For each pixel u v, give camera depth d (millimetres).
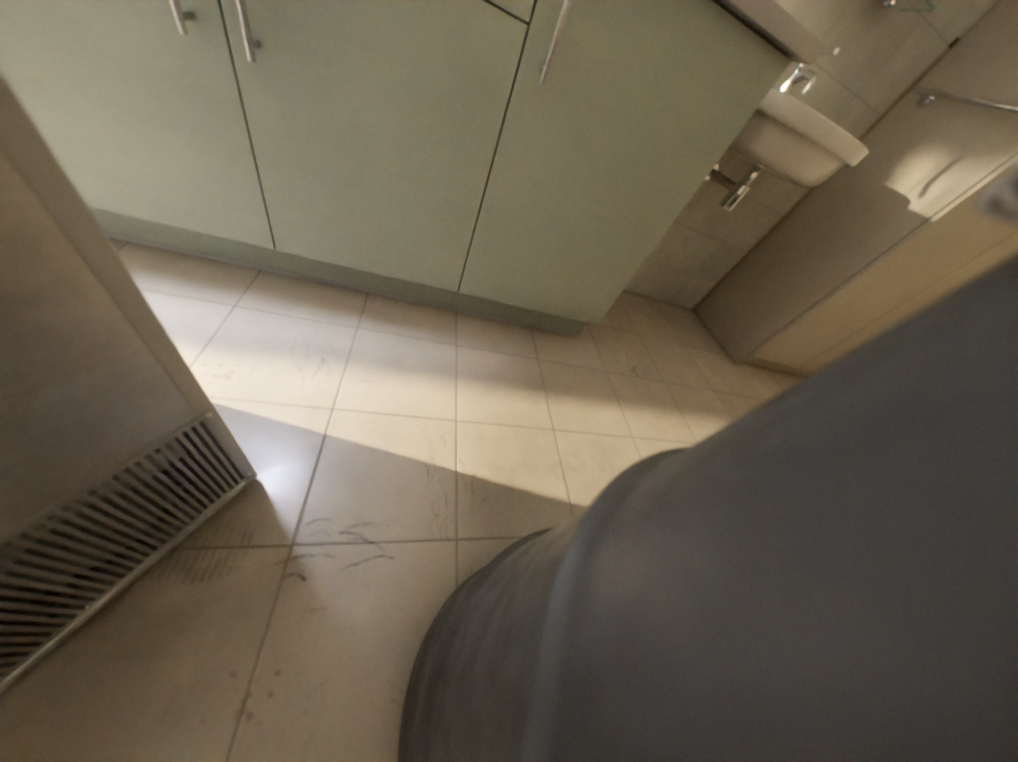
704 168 782
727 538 110
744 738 76
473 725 222
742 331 1650
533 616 212
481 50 582
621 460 949
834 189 1359
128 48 537
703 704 88
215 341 741
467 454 783
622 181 786
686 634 103
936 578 61
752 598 90
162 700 407
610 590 152
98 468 326
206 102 599
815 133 911
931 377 86
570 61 606
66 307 242
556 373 1103
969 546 60
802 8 979
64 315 243
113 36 525
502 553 460
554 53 567
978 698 51
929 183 1103
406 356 915
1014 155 952
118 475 347
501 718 188
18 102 180
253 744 409
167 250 858
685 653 100
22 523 293
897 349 108
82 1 495
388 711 468
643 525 164
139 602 451
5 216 196
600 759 112
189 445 410
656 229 897
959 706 52
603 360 1256
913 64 1116
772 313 1525
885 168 1215
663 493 172
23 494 281
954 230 1120
